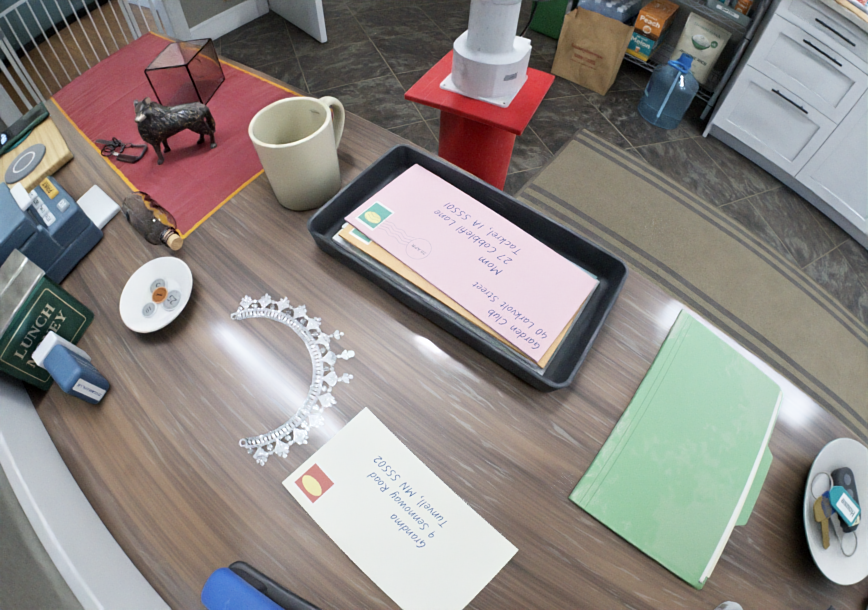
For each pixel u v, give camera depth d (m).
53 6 2.140
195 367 0.334
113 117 0.504
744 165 1.693
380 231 0.386
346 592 0.260
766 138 1.531
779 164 1.562
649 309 0.387
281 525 0.280
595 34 1.605
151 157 0.458
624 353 0.363
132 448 0.294
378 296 0.378
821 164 1.410
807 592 0.252
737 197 1.571
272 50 1.922
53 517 0.206
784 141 1.476
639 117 1.776
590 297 0.378
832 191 1.448
